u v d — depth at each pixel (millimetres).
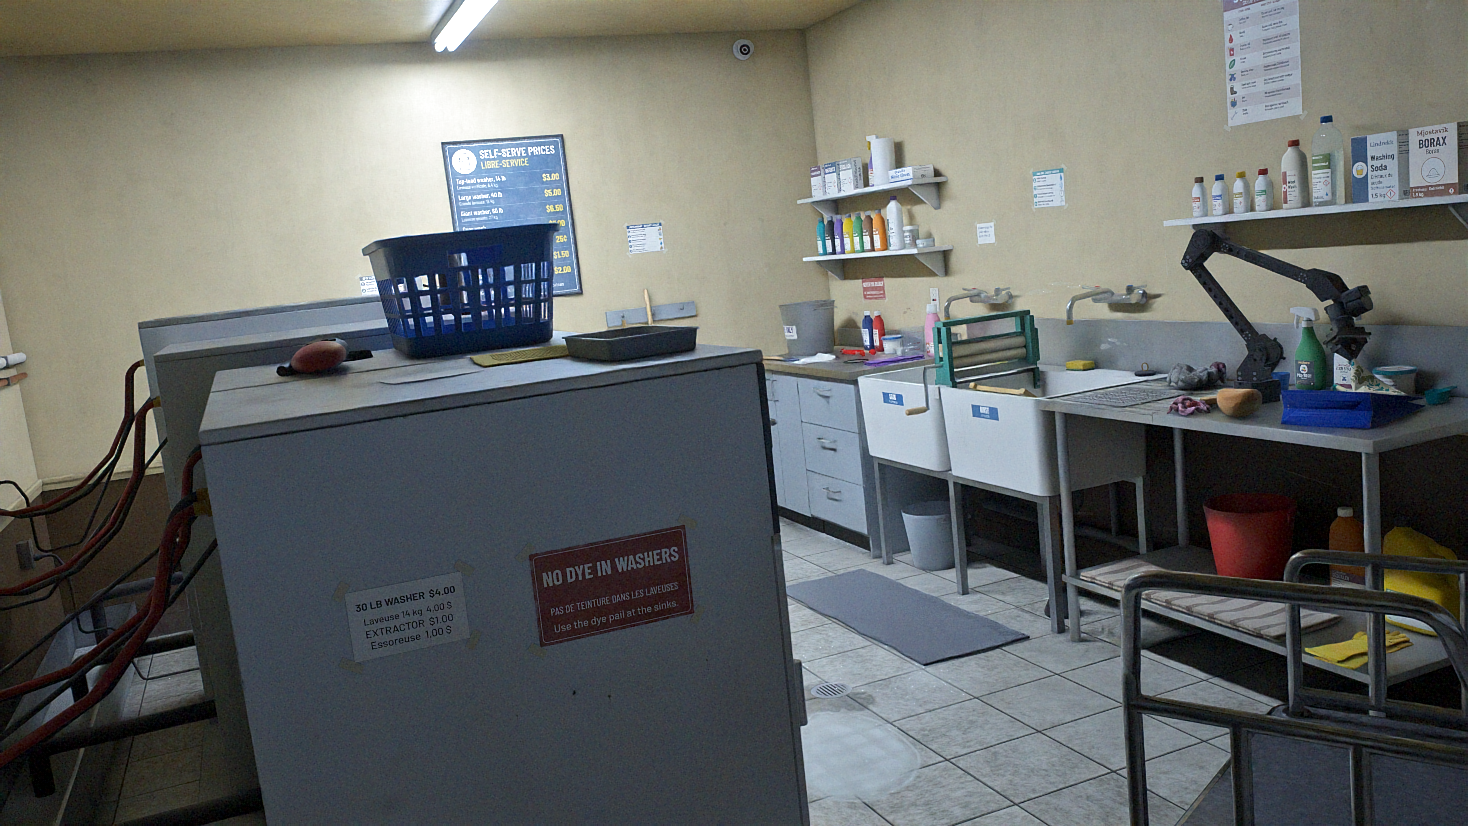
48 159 5186
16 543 4633
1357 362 3268
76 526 5362
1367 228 3513
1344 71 3502
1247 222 3921
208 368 3026
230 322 3785
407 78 5740
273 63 5502
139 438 3175
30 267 5197
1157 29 4154
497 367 2141
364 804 1745
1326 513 3809
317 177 5623
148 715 3613
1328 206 3430
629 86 6175
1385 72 3382
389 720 1748
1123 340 4543
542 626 1825
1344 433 3002
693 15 5826
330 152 5635
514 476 1788
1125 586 1853
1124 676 1977
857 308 6476
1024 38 4824
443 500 1749
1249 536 3751
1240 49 3837
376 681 1736
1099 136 4508
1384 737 1737
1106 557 4851
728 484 1927
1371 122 3447
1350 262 3584
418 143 5788
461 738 1793
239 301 5540
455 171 5864
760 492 1951
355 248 5719
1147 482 4365
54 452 5300
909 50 5613
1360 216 3528
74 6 4397
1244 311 3991
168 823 2884
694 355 1944
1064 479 4086
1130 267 4463
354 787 1737
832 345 6350
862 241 6096
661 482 1881
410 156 5779
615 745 1893
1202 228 3974
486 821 1821
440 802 1790
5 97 5102
